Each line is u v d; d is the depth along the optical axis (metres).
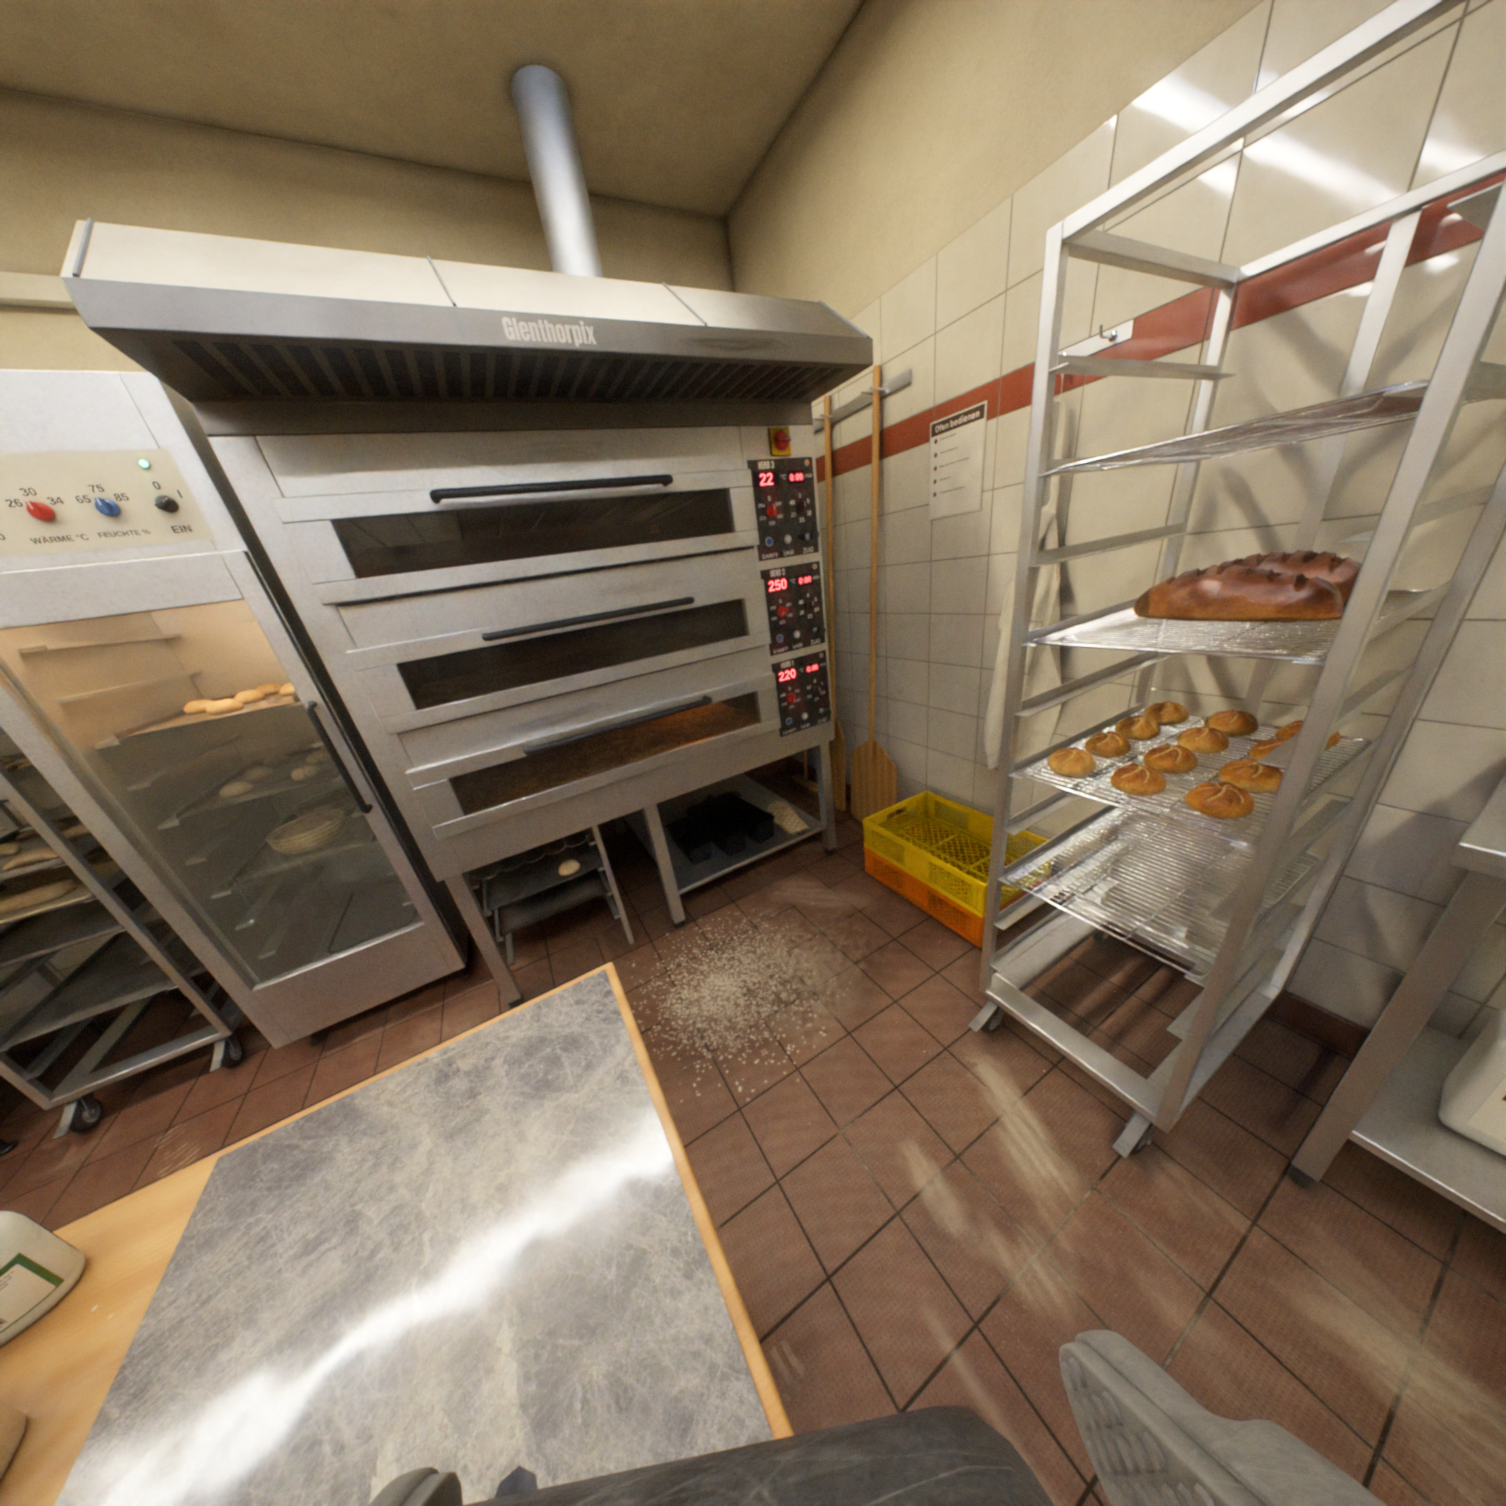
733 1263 1.017
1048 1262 0.951
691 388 1.291
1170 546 1.149
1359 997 1.163
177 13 1.201
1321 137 0.848
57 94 1.330
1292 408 0.970
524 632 1.291
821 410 2.065
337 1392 0.325
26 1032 1.444
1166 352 1.101
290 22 1.254
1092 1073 1.130
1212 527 1.126
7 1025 1.706
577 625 1.405
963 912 1.689
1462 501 0.696
